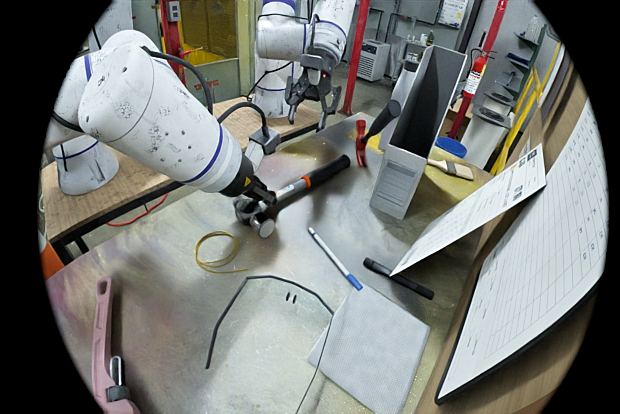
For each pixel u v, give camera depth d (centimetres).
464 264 52.3
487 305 24.7
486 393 17.7
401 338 38.9
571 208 16.7
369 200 63.4
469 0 355.5
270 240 50.2
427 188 70.7
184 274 42.3
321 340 37.3
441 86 62.0
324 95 58.0
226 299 40.2
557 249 16.2
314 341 37.6
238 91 289.4
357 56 286.4
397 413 31.3
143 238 46.1
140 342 33.3
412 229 58.0
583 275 11.4
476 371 18.4
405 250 53.1
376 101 388.8
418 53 446.1
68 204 61.7
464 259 53.4
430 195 68.6
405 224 58.9
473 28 371.3
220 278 42.8
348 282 45.7
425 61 55.1
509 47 351.4
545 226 20.4
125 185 70.4
